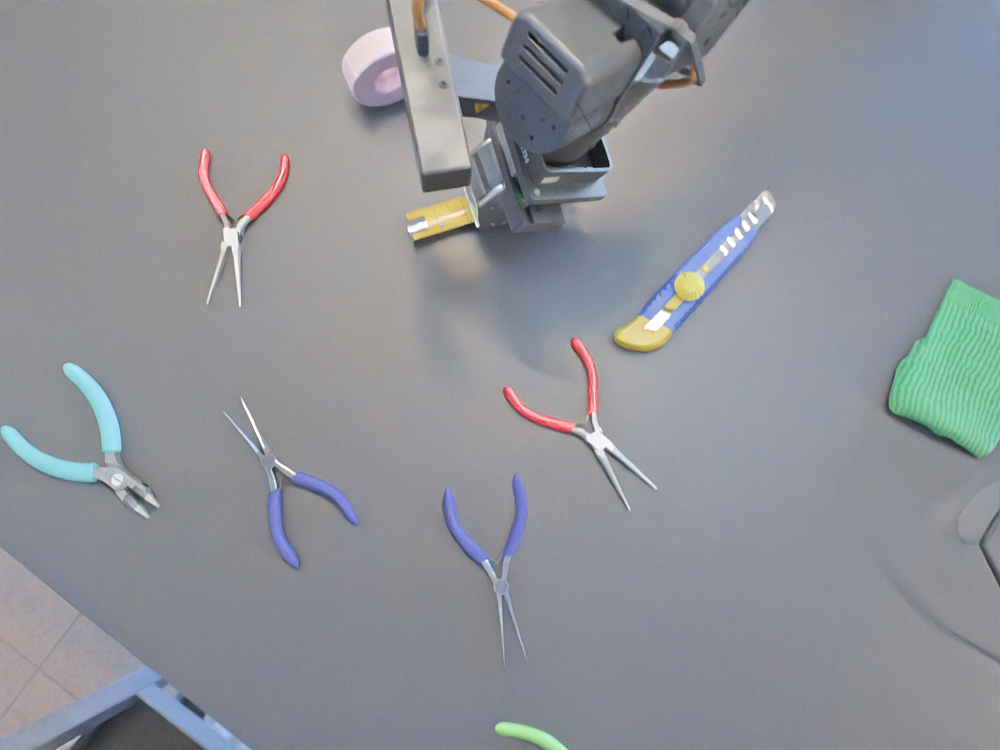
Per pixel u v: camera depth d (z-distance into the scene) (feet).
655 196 2.024
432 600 1.825
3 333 1.947
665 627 1.815
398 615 1.818
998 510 1.732
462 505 1.868
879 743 1.767
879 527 1.861
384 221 2.008
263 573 1.836
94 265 1.982
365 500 1.869
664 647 1.806
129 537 1.851
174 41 2.107
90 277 1.976
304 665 1.796
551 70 1.213
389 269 1.983
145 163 2.037
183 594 1.826
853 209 2.019
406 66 1.338
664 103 2.076
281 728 1.769
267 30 2.114
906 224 2.011
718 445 1.898
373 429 1.903
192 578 1.833
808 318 1.961
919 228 2.009
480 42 2.109
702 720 1.776
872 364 1.939
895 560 1.846
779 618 1.820
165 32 2.112
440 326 1.954
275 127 2.058
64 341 1.943
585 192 1.645
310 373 1.930
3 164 2.035
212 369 1.931
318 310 1.961
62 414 1.907
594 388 1.894
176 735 2.858
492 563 1.842
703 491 1.876
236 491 1.873
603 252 1.994
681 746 1.765
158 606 1.820
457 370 1.932
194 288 1.971
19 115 2.063
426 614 1.819
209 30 2.113
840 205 2.021
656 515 1.865
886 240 2.003
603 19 1.219
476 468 1.885
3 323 1.952
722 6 1.172
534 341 1.947
